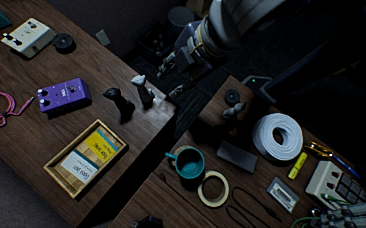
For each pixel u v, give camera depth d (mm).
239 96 502
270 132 443
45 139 356
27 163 337
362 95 1569
